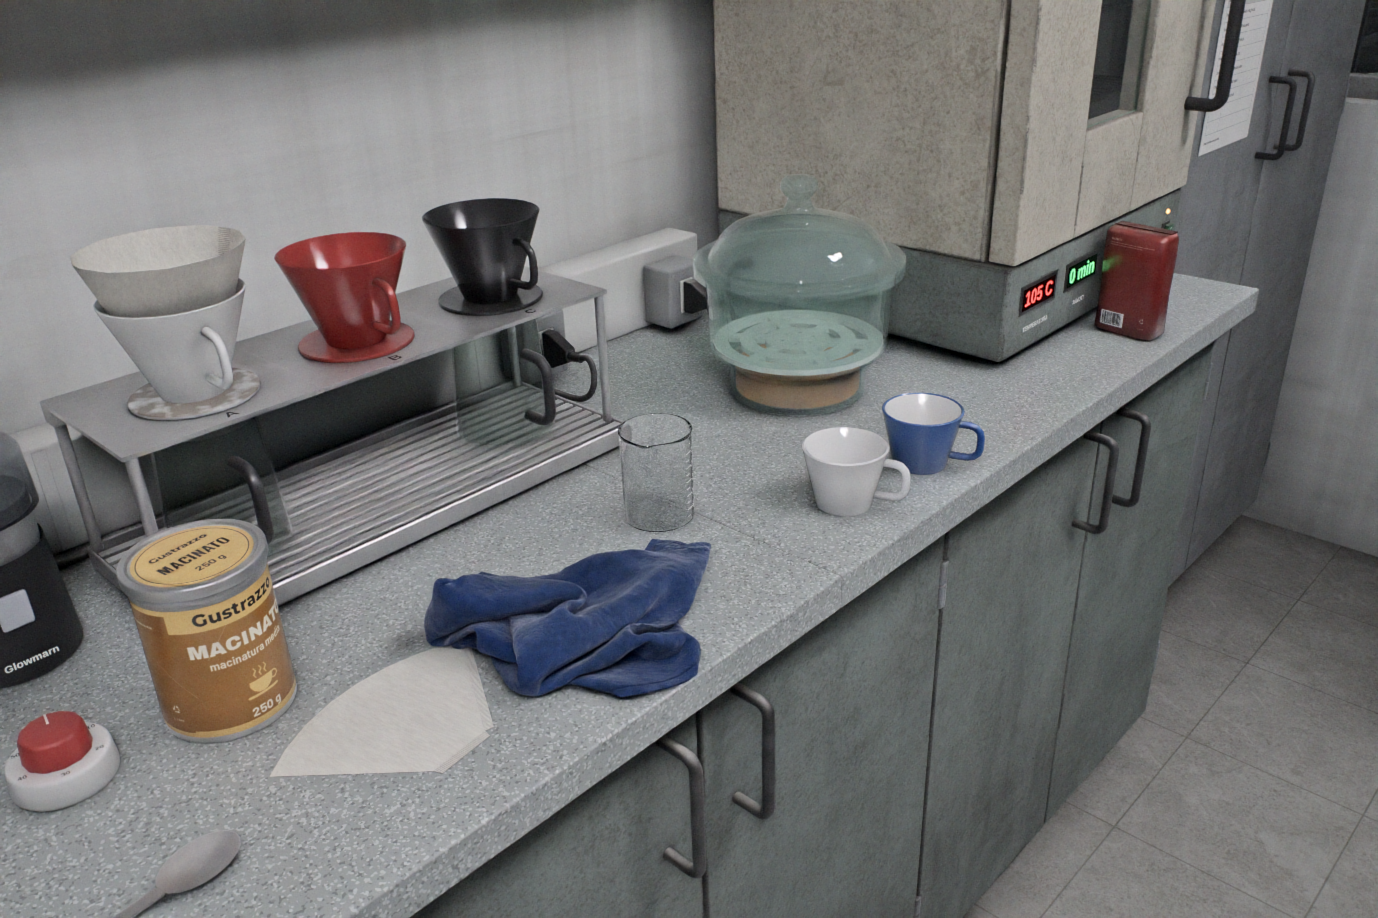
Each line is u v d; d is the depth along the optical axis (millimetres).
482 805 777
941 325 1439
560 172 1485
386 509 1102
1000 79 1274
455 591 907
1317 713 2176
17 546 889
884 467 1199
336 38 1210
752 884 1161
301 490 1144
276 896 712
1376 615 2450
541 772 804
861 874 1351
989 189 1329
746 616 965
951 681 1379
